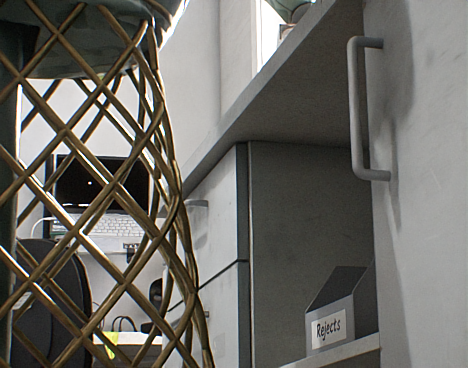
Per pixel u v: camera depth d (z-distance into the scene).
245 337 1.391
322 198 1.473
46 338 2.299
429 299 0.863
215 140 1.473
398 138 0.941
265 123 1.396
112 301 0.984
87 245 0.994
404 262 0.913
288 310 1.412
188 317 1.028
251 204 1.434
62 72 1.210
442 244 0.847
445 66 0.861
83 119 3.858
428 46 0.894
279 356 1.391
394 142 0.949
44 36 1.110
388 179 0.953
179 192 1.080
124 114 1.055
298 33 1.153
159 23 1.161
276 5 1.557
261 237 1.426
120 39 1.141
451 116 0.846
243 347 1.387
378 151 0.982
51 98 3.837
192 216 1.678
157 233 1.032
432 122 0.878
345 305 1.206
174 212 1.059
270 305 1.405
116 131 3.890
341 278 1.351
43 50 1.043
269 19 3.602
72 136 1.024
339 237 1.467
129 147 3.892
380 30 0.995
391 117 0.959
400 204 0.928
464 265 0.810
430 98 0.884
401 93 0.941
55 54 1.157
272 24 3.601
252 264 1.412
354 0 1.048
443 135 0.857
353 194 1.492
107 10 1.084
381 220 0.966
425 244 0.876
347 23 1.100
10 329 1.038
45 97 1.254
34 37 1.157
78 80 1.269
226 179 1.495
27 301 1.202
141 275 3.781
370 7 1.023
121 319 3.612
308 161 1.481
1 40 1.087
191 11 4.127
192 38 4.098
